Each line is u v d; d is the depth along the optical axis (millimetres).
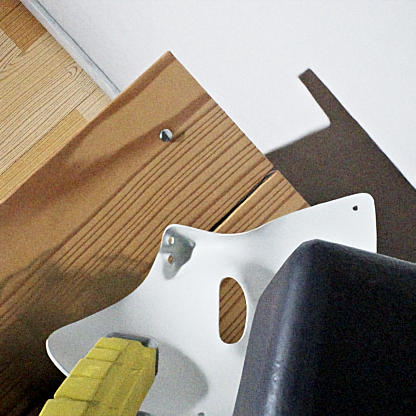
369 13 320
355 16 332
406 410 51
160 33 623
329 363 52
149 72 385
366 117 408
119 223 380
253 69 501
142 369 194
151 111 385
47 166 374
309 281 54
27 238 371
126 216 381
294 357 52
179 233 373
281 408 50
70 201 376
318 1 349
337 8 339
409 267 56
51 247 373
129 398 180
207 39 532
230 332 390
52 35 1073
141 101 384
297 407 50
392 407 51
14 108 1067
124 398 178
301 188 640
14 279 369
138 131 383
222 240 362
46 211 373
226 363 320
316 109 462
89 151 378
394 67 339
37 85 1074
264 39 442
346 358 52
